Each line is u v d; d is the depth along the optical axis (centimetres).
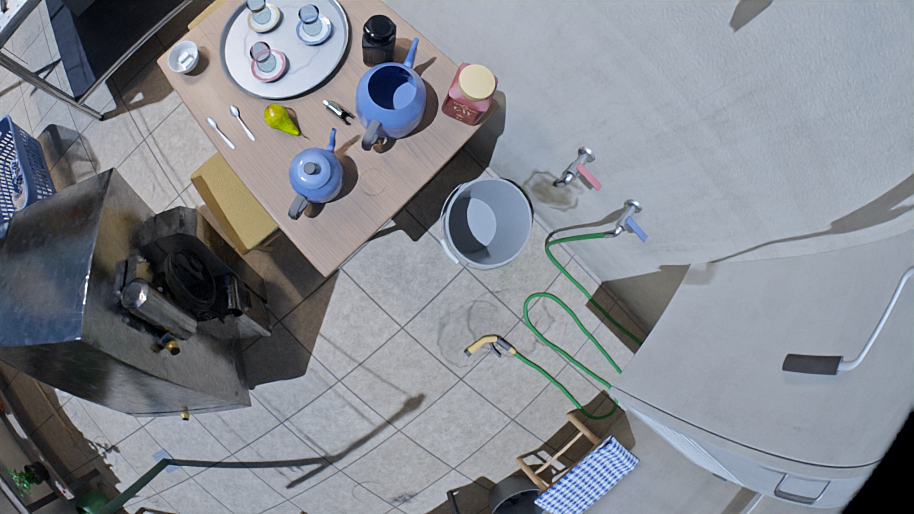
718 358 37.4
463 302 125.1
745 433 18.1
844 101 18.3
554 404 108.1
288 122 86.0
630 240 88.6
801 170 29.2
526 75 82.1
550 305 123.2
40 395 96.8
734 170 43.6
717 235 54.7
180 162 142.5
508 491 85.4
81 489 75.4
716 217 52.9
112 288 60.3
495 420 107.5
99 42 136.8
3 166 130.4
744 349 32.7
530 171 114.8
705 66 39.9
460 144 87.6
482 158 141.0
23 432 64.8
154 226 89.6
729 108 39.3
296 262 130.4
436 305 125.0
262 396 111.7
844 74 17.2
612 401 105.4
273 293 126.3
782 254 37.5
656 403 42.7
